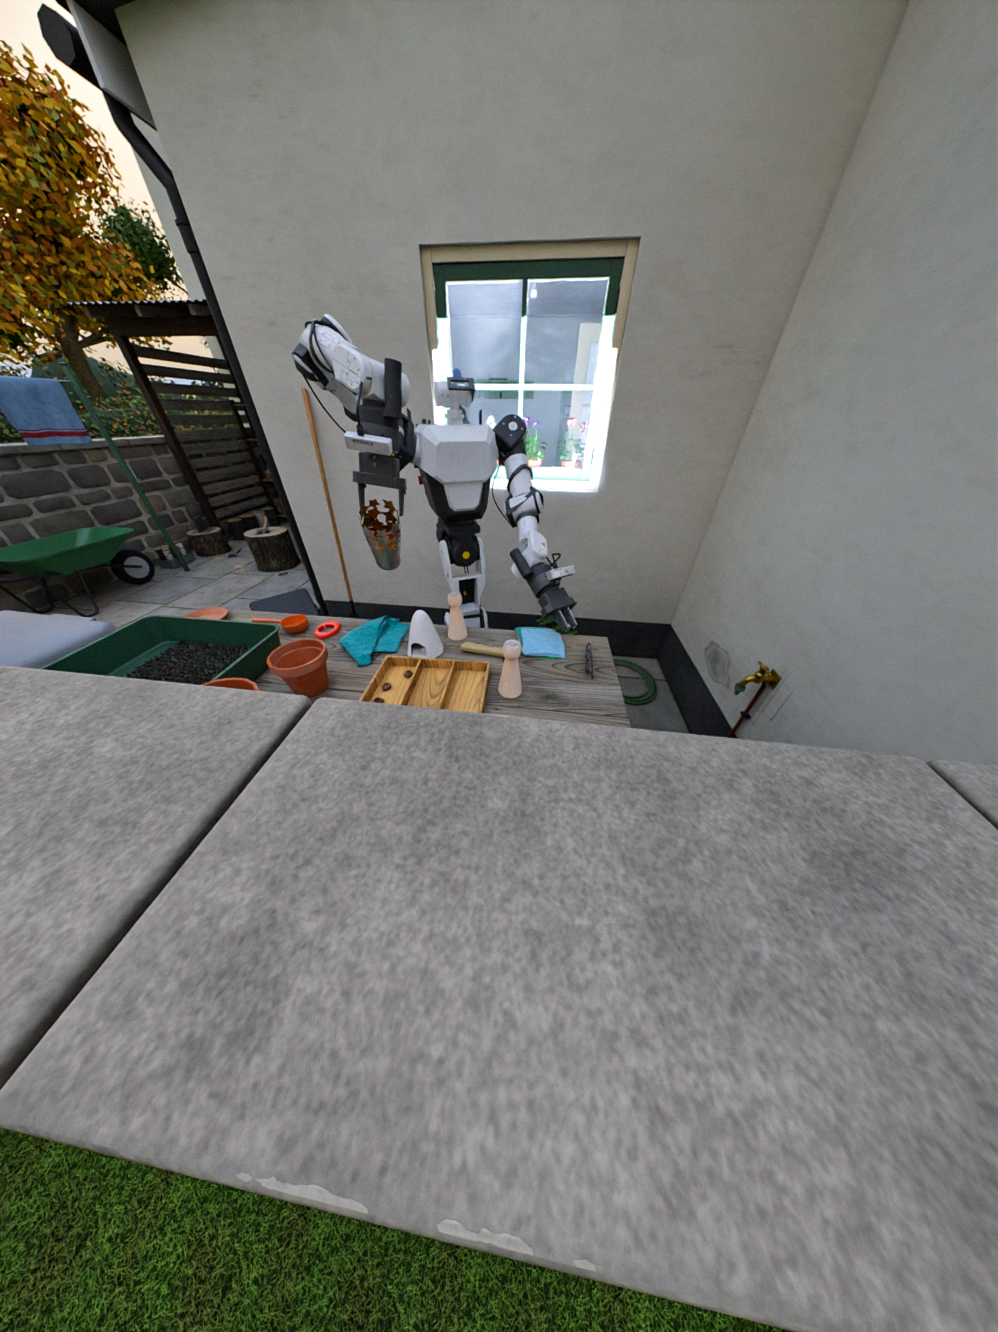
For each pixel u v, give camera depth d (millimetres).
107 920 189
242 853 218
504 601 2244
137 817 236
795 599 1164
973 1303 109
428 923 189
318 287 1429
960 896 202
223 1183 128
